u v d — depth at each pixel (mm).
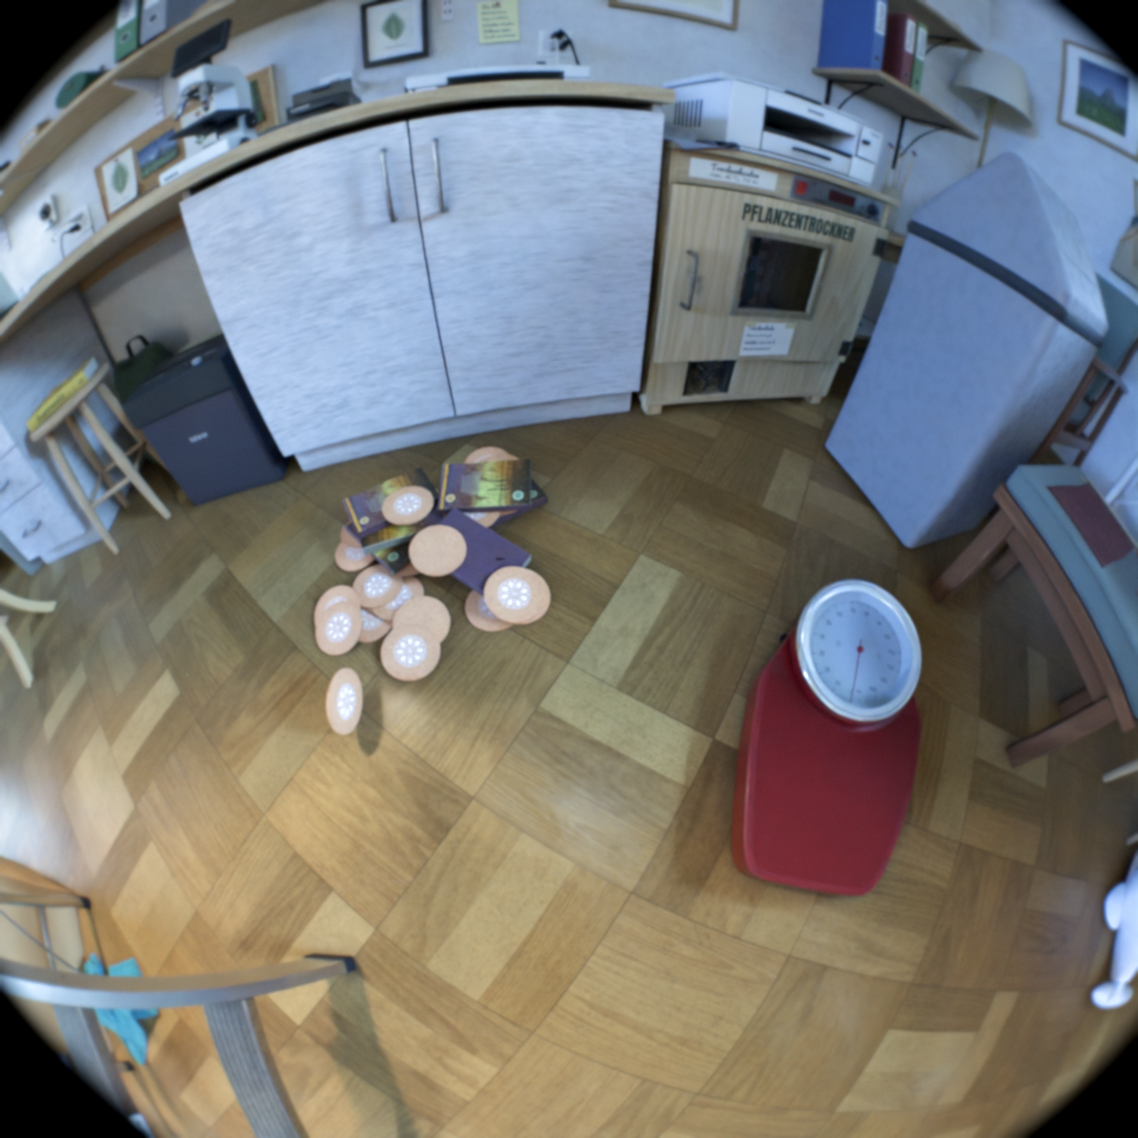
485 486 796
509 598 698
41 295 253
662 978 374
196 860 391
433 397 846
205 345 687
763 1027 310
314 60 423
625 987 368
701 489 898
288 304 582
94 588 683
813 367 1033
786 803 467
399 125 405
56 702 472
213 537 798
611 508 857
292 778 512
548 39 559
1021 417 503
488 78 424
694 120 604
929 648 663
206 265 450
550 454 957
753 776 494
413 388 814
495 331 767
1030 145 492
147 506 870
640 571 765
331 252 541
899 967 329
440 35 487
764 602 728
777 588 747
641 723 600
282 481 910
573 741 582
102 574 713
